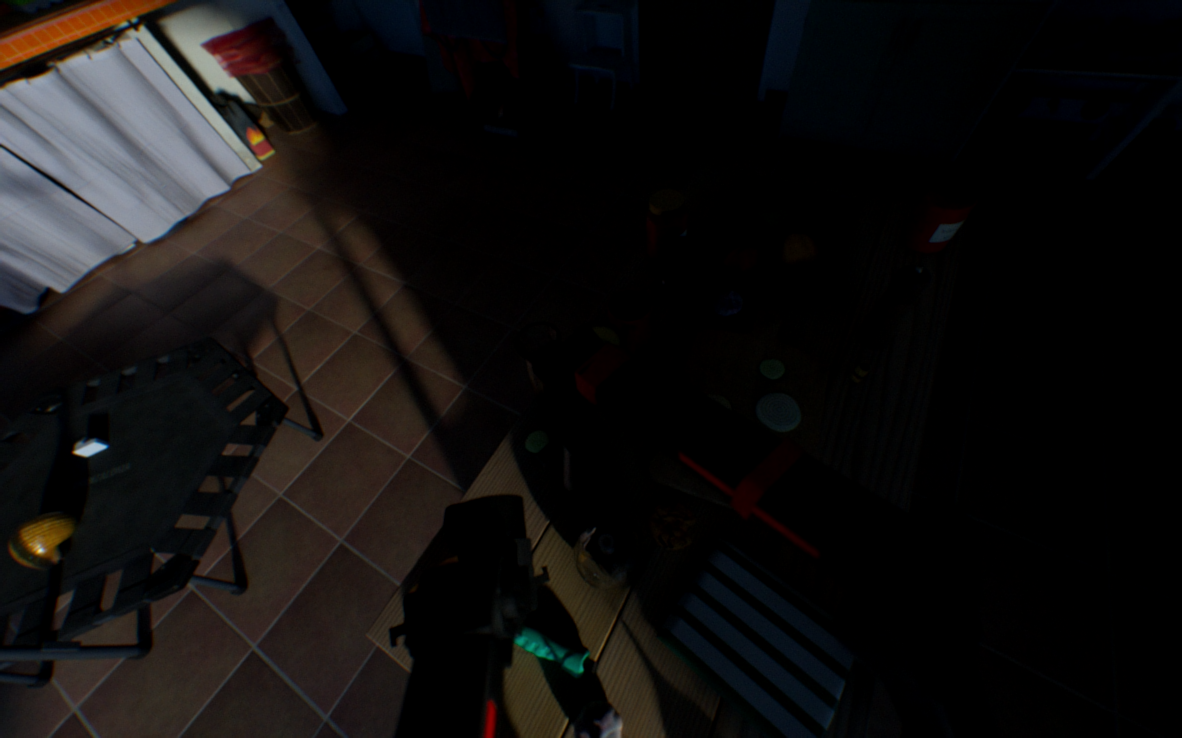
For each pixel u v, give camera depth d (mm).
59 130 2326
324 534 1596
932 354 778
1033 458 1484
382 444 1778
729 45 2777
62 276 2492
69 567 1368
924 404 728
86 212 2523
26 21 2276
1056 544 1343
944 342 1763
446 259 2371
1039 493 1424
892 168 2394
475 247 2400
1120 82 2147
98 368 2188
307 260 2498
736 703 529
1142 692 1154
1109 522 1364
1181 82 1817
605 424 434
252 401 1642
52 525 1363
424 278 2305
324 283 2371
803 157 2535
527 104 2992
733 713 536
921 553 315
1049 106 2310
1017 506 1409
